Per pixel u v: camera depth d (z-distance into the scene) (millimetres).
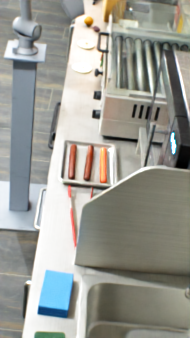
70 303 1145
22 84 2226
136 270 1242
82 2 2130
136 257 1212
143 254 1205
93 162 1567
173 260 1215
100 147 1627
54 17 4924
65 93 1888
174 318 1275
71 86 1936
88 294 1178
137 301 1241
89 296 1198
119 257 1214
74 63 2094
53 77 3950
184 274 1247
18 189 2609
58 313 1106
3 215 2663
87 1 2698
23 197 2645
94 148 1625
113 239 1176
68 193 1424
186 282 1237
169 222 1136
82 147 1621
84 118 1768
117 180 1484
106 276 1219
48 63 4128
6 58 2107
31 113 2322
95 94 1802
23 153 2465
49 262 1233
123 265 1232
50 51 4310
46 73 3988
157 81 1435
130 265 1231
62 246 1280
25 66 2171
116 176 1498
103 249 1198
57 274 1175
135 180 1063
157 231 1155
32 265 2436
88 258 1219
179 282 1234
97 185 1470
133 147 1666
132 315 1271
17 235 2579
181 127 1086
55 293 1131
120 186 1074
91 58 2151
